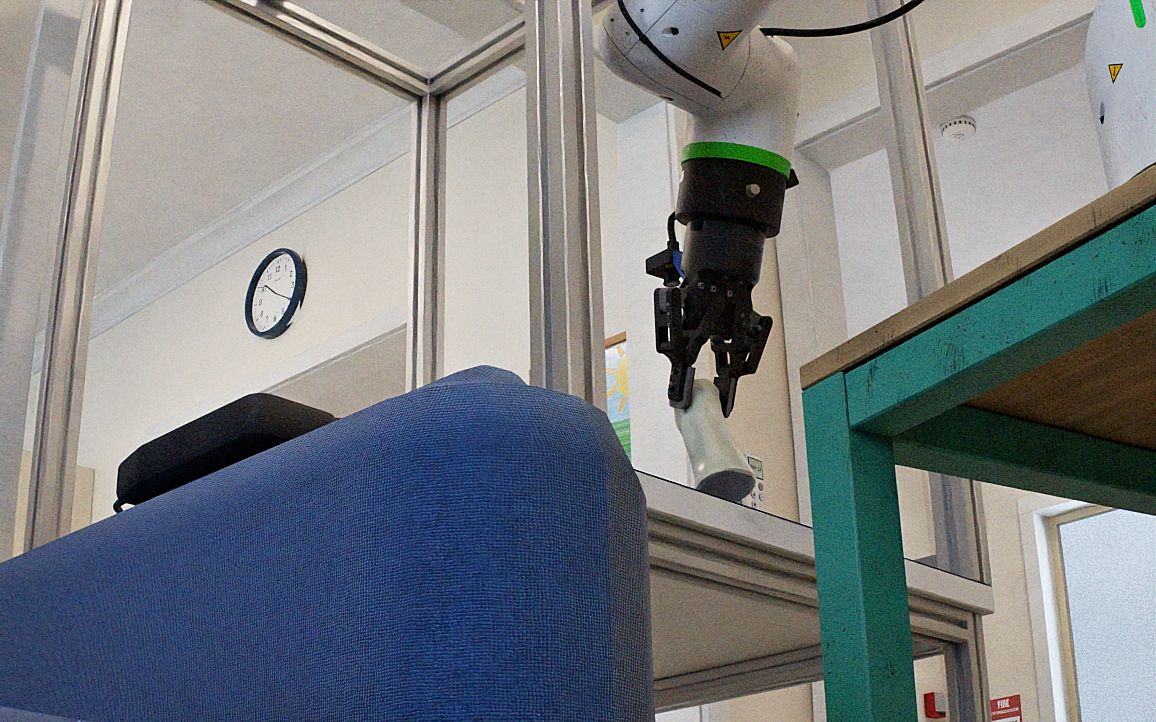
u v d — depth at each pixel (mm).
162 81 4045
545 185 1133
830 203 3286
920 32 3082
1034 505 5776
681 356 1363
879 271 5242
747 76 1337
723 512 1137
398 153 4291
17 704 762
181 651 660
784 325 3117
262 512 642
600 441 615
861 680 801
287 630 608
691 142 1387
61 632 745
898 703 803
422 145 2249
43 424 1662
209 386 4702
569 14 1179
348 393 6168
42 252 1837
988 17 2965
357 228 4348
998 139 4423
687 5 1255
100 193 1780
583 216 1123
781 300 3164
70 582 751
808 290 3114
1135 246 688
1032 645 5633
